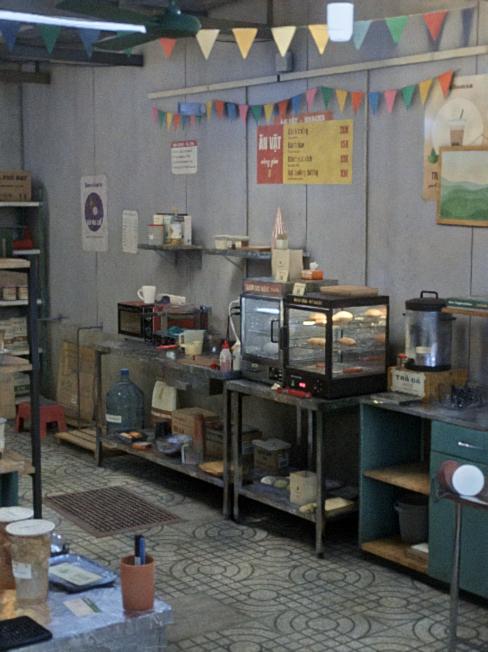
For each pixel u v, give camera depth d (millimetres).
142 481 6642
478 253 5049
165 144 7151
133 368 7705
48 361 8803
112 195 7765
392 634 4333
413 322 5042
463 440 4588
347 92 5691
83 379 8208
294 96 5989
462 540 4632
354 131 5670
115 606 2208
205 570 5070
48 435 7912
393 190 5470
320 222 5943
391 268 5522
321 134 5879
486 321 5040
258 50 6276
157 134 7221
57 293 8583
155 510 6006
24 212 8959
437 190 5207
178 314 6475
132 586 2177
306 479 5388
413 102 5314
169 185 7148
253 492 5670
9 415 8481
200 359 6151
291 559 5223
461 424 4595
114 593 2280
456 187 5107
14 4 5091
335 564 5152
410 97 5275
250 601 4684
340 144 5761
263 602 4672
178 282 7146
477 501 3602
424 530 5173
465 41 5019
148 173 7349
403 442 5298
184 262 7070
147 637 2185
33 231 8851
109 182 7786
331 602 4673
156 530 5674
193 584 4888
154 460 6437
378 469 5199
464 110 5053
